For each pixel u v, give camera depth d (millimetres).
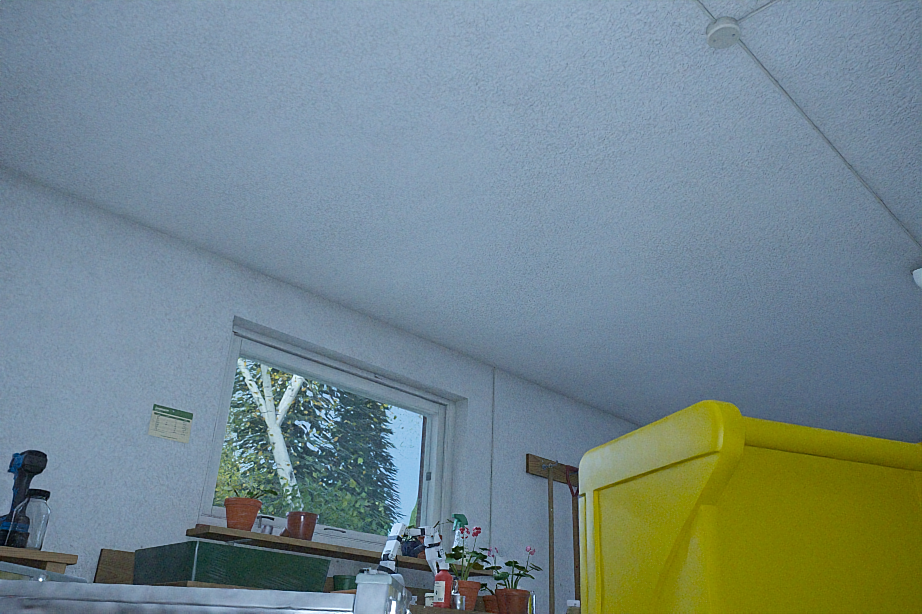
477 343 3681
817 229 2622
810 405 4314
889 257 2775
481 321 3443
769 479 1890
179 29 1899
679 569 1810
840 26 1804
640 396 4293
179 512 2584
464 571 3218
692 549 1776
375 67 1993
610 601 2041
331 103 2130
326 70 2011
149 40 1938
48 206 2559
